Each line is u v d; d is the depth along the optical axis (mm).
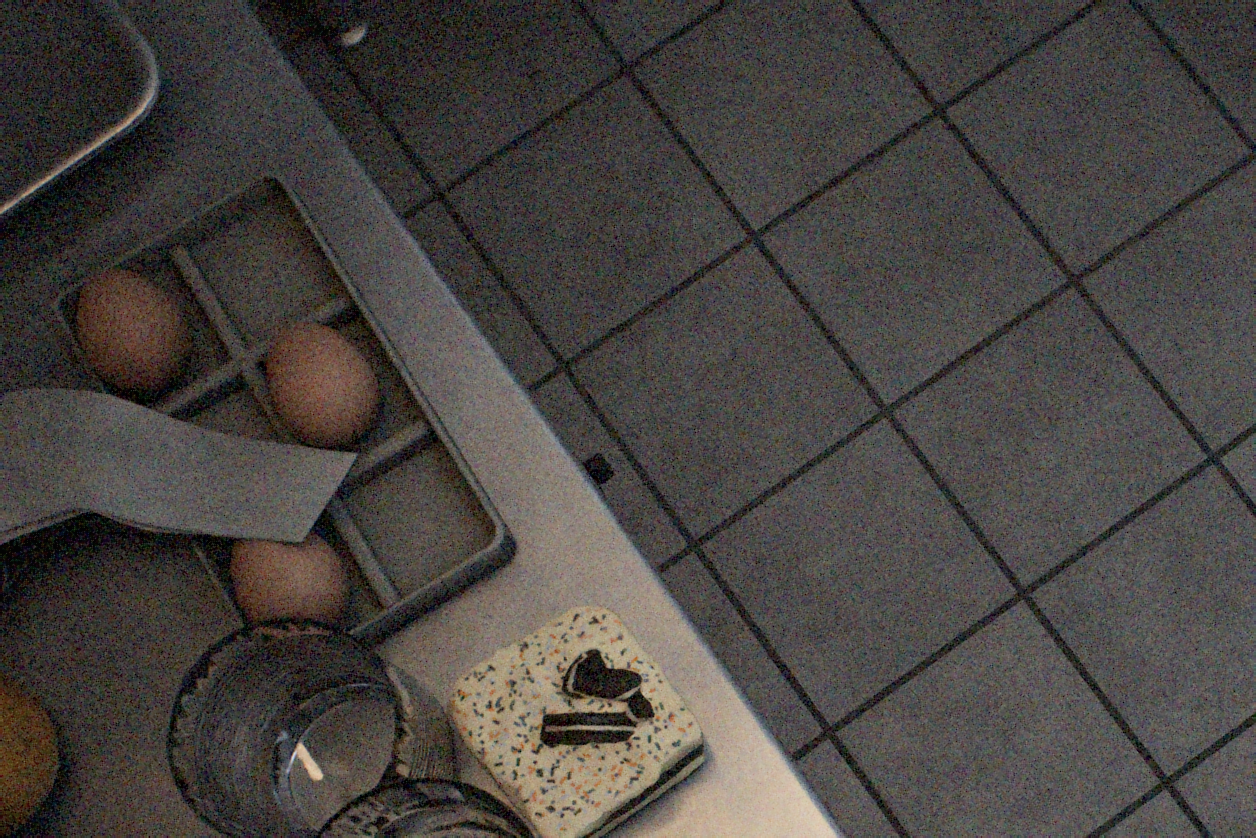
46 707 885
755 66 1917
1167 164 1886
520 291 1879
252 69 941
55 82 938
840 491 1833
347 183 929
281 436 889
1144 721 1785
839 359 1858
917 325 1862
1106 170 1887
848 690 1797
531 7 1935
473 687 838
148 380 880
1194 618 1801
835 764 1785
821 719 1793
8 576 878
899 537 1823
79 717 883
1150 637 1799
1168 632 1800
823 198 1889
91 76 938
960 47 1915
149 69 912
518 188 1899
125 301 872
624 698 832
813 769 1784
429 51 1929
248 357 895
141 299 875
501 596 889
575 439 1850
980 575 1814
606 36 1927
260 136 934
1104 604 1806
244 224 922
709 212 1889
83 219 929
